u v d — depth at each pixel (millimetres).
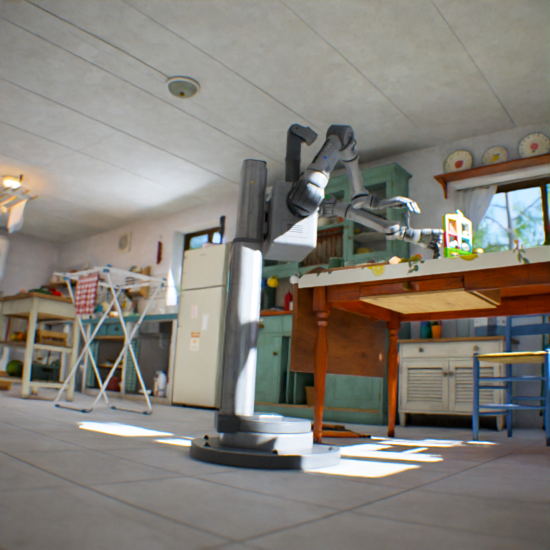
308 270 4639
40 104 3925
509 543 793
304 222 1887
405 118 3962
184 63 3388
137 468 1401
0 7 2774
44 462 1329
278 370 4379
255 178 1933
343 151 1962
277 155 4788
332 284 2273
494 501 1127
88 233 7673
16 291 7806
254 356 1795
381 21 2874
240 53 3262
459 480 1422
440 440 2632
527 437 2754
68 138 4535
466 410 3372
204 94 3780
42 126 4302
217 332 4717
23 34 3027
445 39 2970
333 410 3958
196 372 4790
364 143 4449
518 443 2439
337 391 3977
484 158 4048
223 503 1063
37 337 4116
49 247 8341
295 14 2857
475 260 1881
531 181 3961
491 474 1517
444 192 4217
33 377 4025
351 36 3035
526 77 3270
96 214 6741
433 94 3602
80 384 6296
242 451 1601
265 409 4362
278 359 4403
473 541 814
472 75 3311
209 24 2976
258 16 2893
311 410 4077
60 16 2881
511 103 3611
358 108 3879
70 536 735
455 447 2293
